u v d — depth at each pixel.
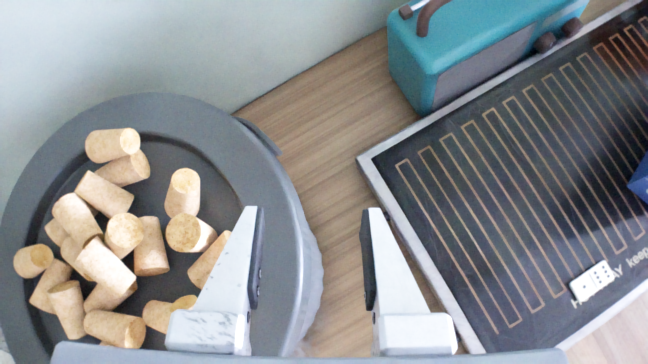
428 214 0.491
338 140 0.575
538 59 0.516
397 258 0.136
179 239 0.284
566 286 0.451
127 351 0.098
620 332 1.179
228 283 0.128
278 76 0.589
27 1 0.297
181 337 0.111
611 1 0.565
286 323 0.286
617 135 0.477
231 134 0.321
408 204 0.496
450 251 0.478
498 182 0.487
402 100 0.575
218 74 0.518
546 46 0.490
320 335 0.524
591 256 0.453
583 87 0.496
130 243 0.286
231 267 0.132
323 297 0.533
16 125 0.403
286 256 0.296
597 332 1.191
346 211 0.553
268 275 0.294
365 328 0.518
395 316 0.118
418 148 0.509
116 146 0.303
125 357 0.097
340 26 0.557
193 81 0.505
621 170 0.468
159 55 0.437
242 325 0.116
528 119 0.498
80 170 0.350
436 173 0.499
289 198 0.305
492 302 0.459
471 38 0.432
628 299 0.439
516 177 0.485
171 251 0.323
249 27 0.472
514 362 0.098
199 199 0.314
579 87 0.497
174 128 0.329
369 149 0.522
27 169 0.343
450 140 0.506
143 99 0.339
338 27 0.557
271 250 0.298
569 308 0.445
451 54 0.433
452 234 0.482
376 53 0.595
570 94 0.497
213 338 0.112
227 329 0.114
